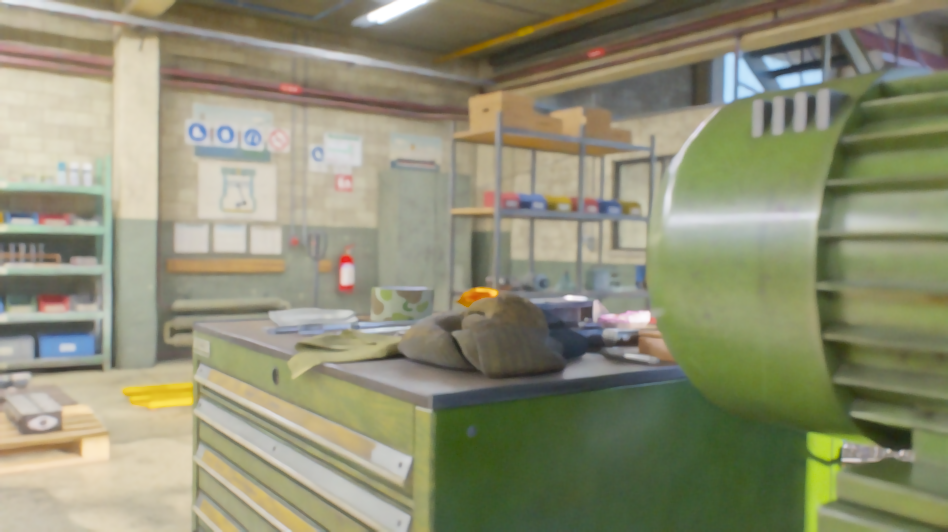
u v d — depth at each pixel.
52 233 6.821
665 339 0.679
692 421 0.916
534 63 8.594
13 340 6.352
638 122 7.764
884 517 0.482
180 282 7.476
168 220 7.393
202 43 7.528
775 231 0.556
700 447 0.927
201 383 1.270
